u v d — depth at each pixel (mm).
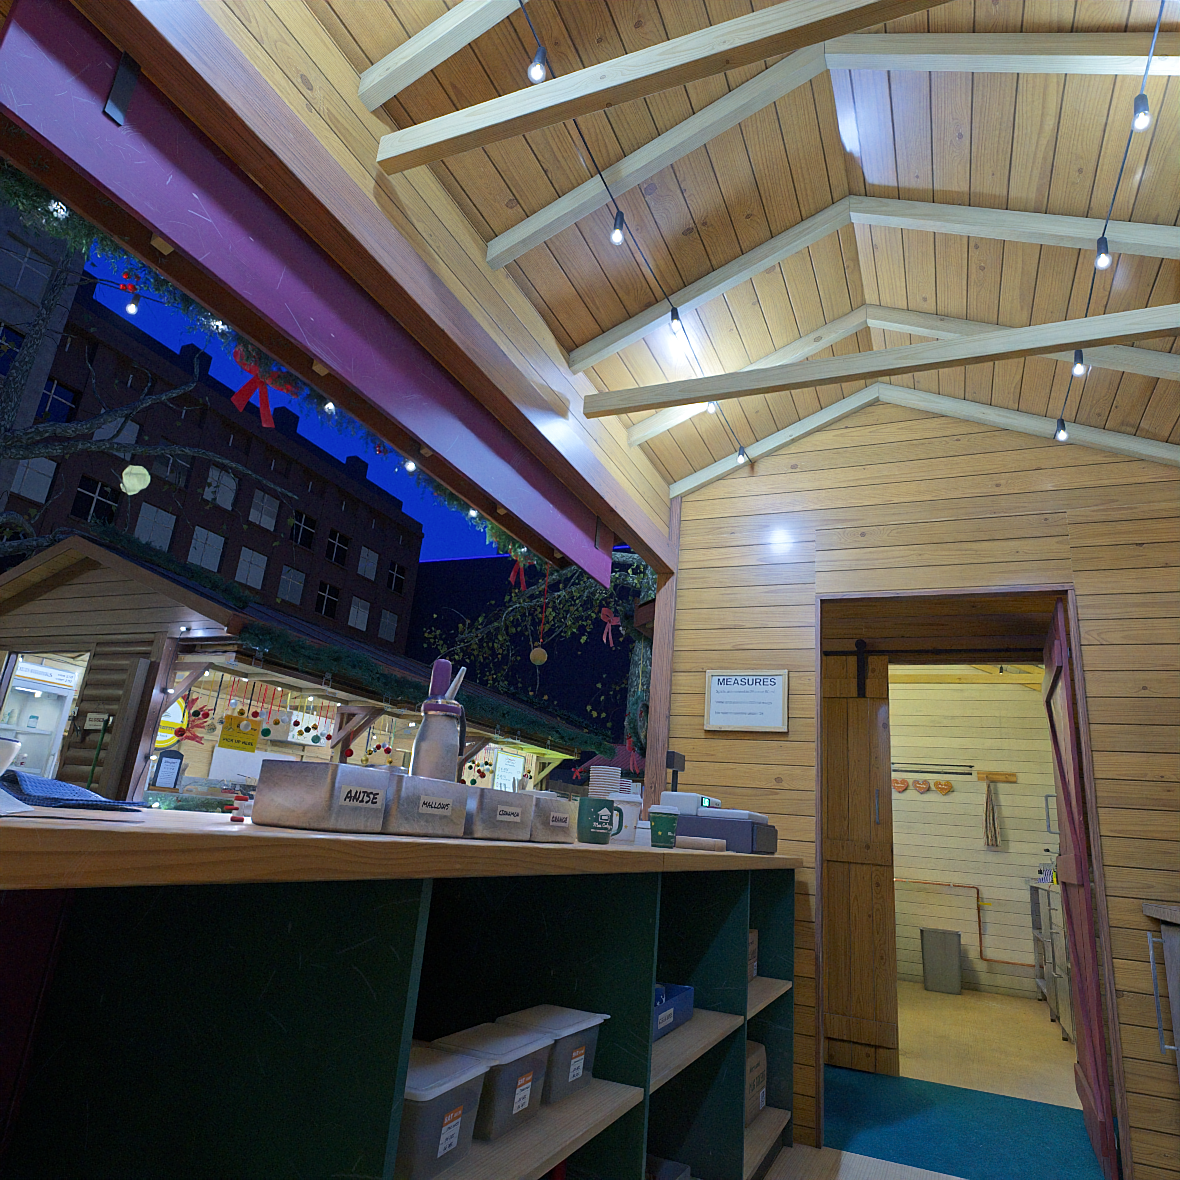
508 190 2133
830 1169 2551
